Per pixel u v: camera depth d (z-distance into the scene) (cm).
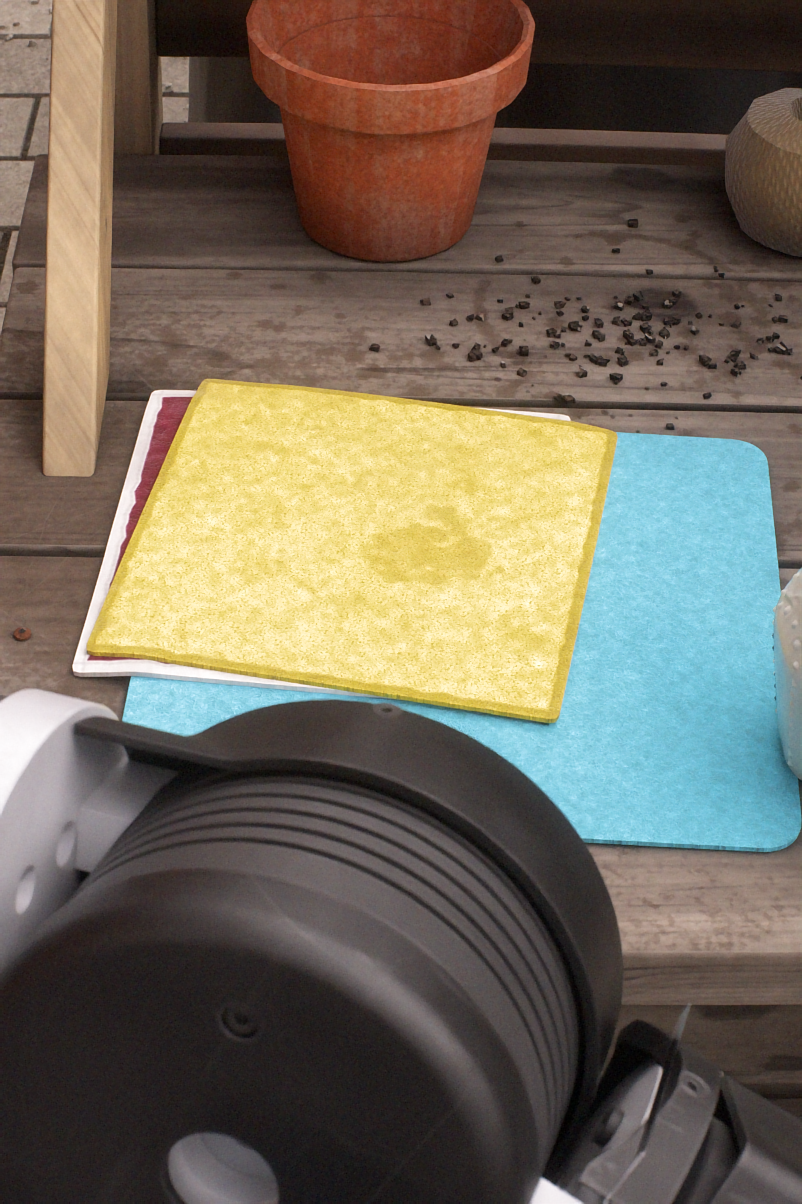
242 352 103.5
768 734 86.0
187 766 45.9
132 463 97.0
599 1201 39.4
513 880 41.5
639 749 85.3
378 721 43.3
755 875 81.1
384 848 39.9
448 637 88.9
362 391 101.6
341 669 87.4
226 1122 38.0
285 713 43.8
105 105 97.3
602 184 114.9
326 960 36.6
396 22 110.9
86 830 44.1
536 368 103.2
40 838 42.2
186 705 86.4
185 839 40.0
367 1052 36.8
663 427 100.2
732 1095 43.0
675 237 111.5
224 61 213.5
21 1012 38.3
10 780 40.3
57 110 95.9
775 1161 39.6
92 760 44.3
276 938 36.7
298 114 102.9
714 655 89.1
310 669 87.4
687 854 81.8
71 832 44.1
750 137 108.1
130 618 89.3
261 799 41.1
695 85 209.7
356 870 39.0
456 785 41.9
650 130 212.8
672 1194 39.2
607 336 105.2
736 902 80.2
